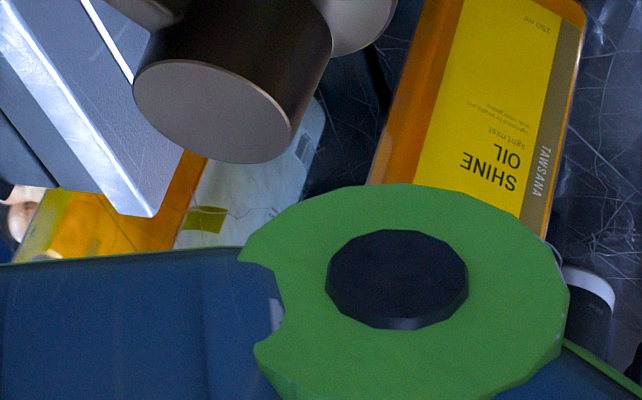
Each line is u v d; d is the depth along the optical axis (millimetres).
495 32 310
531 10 319
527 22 316
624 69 352
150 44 114
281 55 112
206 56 109
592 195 419
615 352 527
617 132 381
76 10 180
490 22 311
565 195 424
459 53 302
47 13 173
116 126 196
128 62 195
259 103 112
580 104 374
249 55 110
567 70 316
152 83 114
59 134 199
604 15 334
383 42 376
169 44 111
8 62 183
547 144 301
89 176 210
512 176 291
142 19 113
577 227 441
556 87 311
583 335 451
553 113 306
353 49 133
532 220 289
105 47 190
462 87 297
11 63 177
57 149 205
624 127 378
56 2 175
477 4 312
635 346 515
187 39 110
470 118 294
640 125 374
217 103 114
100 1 185
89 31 185
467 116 294
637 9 327
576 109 377
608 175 405
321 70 120
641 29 334
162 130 122
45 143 204
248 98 111
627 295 476
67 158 207
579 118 381
